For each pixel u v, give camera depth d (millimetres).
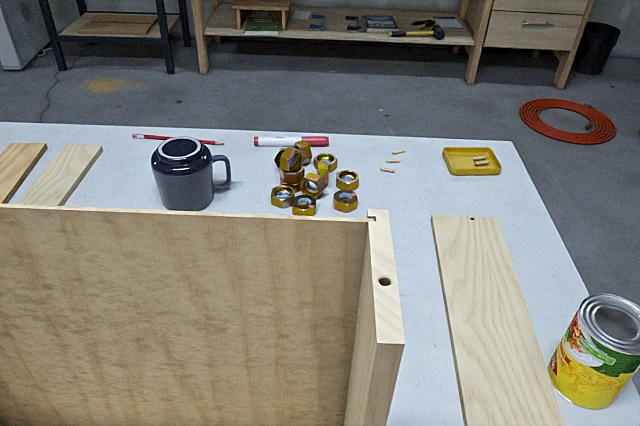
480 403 523
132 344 389
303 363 399
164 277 340
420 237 741
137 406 448
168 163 714
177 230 313
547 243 739
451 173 865
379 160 897
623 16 3305
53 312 368
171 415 456
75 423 472
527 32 2802
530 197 825
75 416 463
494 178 864
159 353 396
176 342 386
